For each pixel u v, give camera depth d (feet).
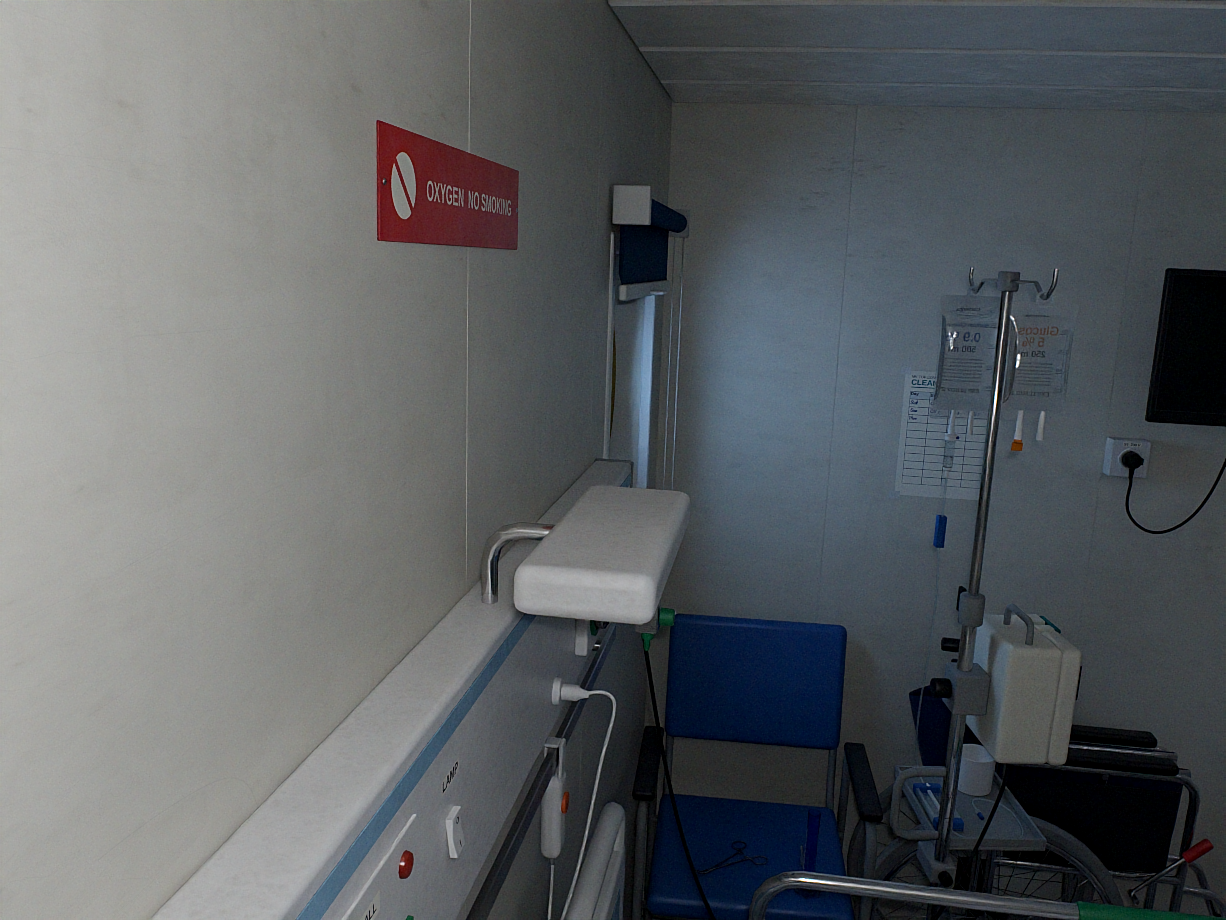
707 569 8.050
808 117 7.243
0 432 1.156
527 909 4.256
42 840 1.268
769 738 7.832
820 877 4.587
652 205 5.173
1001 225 7.157
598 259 4.870
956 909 8.251
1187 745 7.650
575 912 3.768
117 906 1.432
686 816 7.602
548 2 3.557
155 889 1.525
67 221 1.242
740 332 7.634
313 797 1.860
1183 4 4.203
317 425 1.982
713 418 7.801
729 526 7.948
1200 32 4.610
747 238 7.488
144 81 1.370
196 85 1.493
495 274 3.141
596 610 2.392
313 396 1.955
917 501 7.650
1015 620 5.429
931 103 6.943
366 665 2.314
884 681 7.975
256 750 1.819
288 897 1.571
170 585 1.519
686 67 6.026
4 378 1.156
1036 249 7.147
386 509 2.374
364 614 2.283
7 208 1.141
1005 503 7.536
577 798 5.330
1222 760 7.624
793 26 4.892
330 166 1.956
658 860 7.032
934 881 5.501
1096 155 6.955
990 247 7.199
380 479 2.324
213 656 1.654
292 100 1.787
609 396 5.374
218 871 1.623
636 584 2.367
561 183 3.965
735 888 6.728
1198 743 7.632
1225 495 7.245
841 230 7.358
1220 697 7.534
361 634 2.273
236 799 1.757
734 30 5.026
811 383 7.616
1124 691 7.655
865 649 7.951
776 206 7.406
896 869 7.091
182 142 1.469
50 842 1.283
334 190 1.982
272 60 1.707
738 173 7.407
